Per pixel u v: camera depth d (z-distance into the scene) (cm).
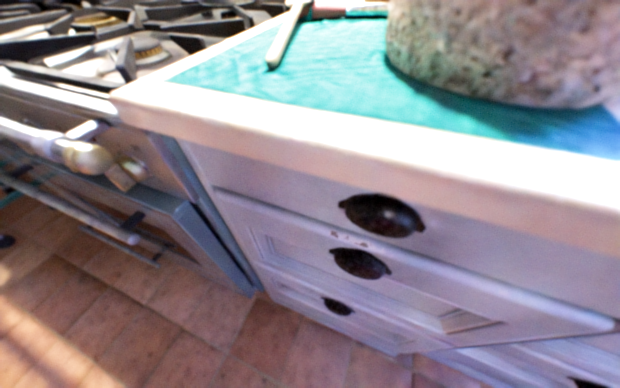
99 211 66.0
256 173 24.7
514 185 10.9
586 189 10.4
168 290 94.4
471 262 21.4
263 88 18.6
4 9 52.2
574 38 11.8
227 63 23.0
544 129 13.6
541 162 11.7
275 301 89.1
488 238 18.2
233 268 59.4
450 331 35.4
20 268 102.8
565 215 10.7
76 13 58.1
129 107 18.9
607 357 33.4
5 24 40.2
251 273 65.8
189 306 89.9
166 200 36.0
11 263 104.6
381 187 14.2
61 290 95.5
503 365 53.2
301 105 16.4
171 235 47.1
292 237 31.9
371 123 14.7
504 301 22.5
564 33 11.8
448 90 17.3
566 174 11.1
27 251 108.6
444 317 35.3
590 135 13.1
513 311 23.3
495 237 17.8
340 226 26.1
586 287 18.0
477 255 20.3
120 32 43.0
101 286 96.2
